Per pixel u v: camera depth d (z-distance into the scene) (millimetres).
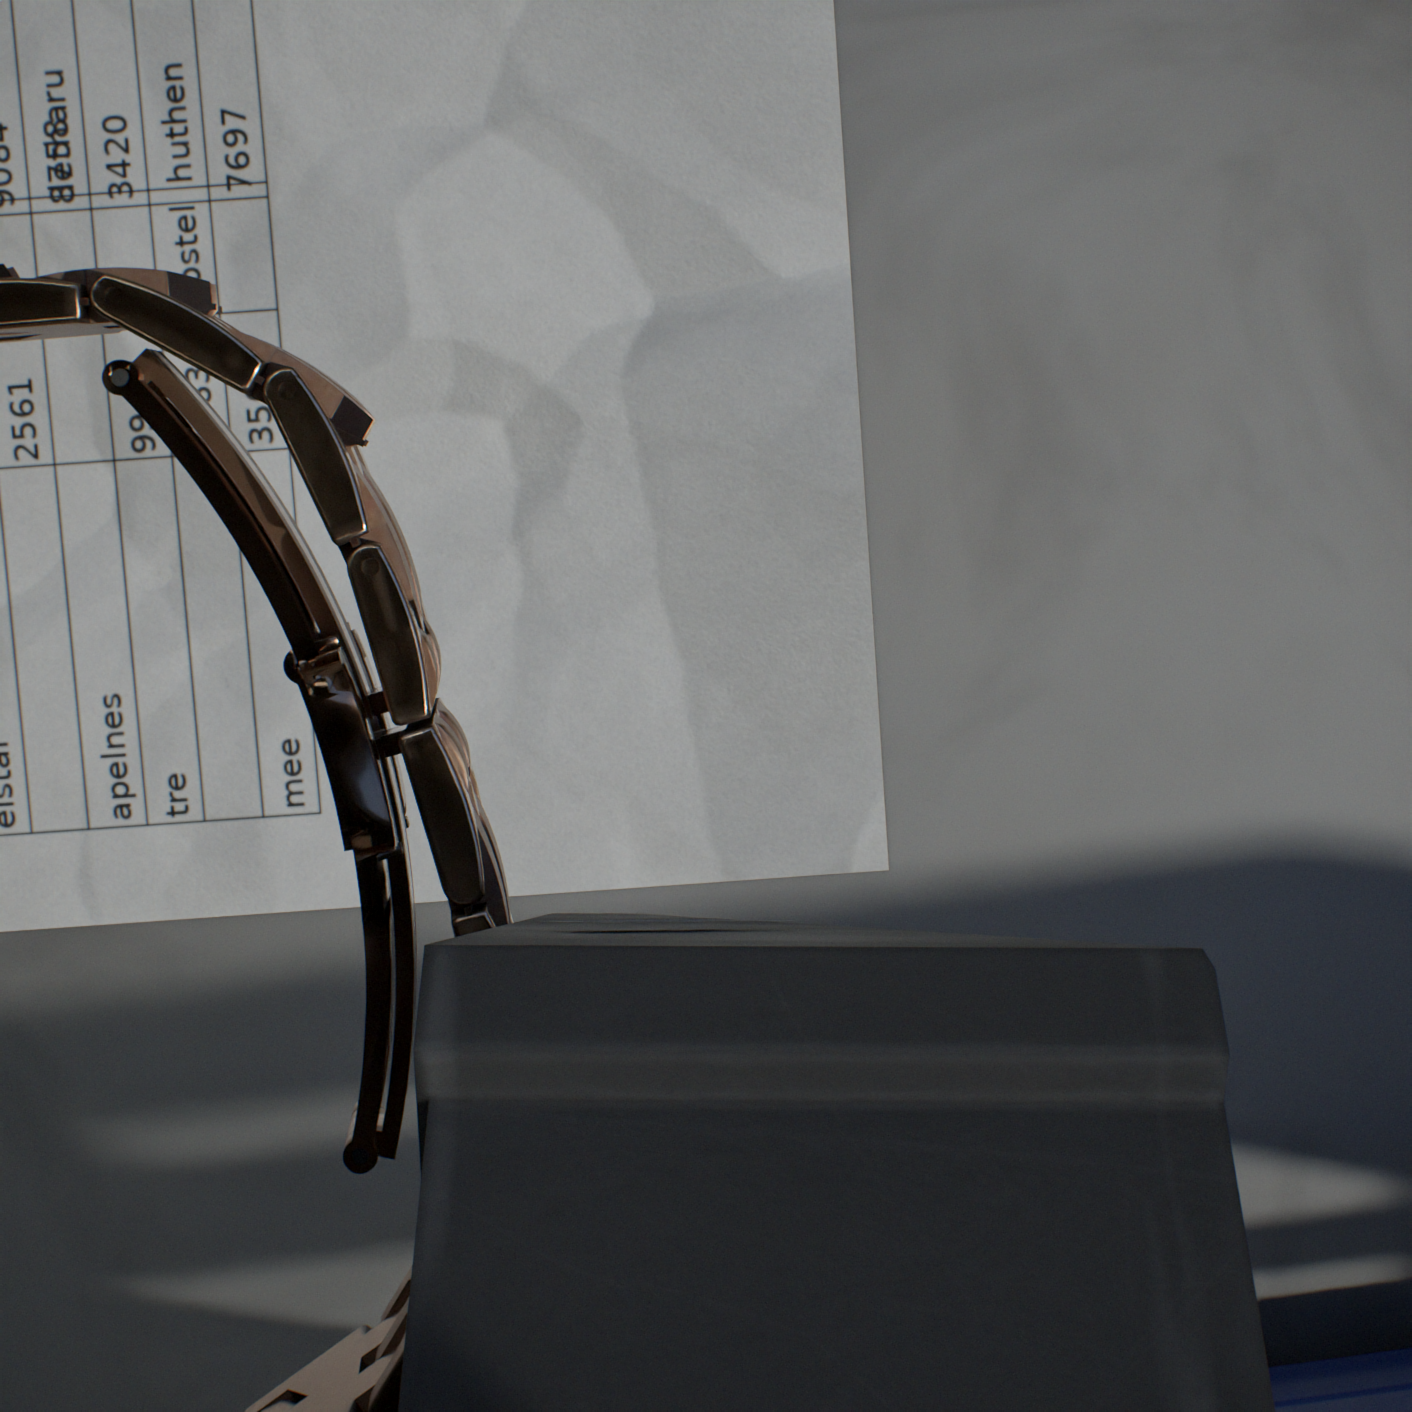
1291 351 393
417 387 392
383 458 393
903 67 388
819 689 397
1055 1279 103
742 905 400
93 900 399
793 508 394
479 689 396
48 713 396
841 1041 108
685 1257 103
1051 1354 100
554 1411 98
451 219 389
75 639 395
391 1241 405
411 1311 101
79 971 400
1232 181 390
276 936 400
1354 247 391
